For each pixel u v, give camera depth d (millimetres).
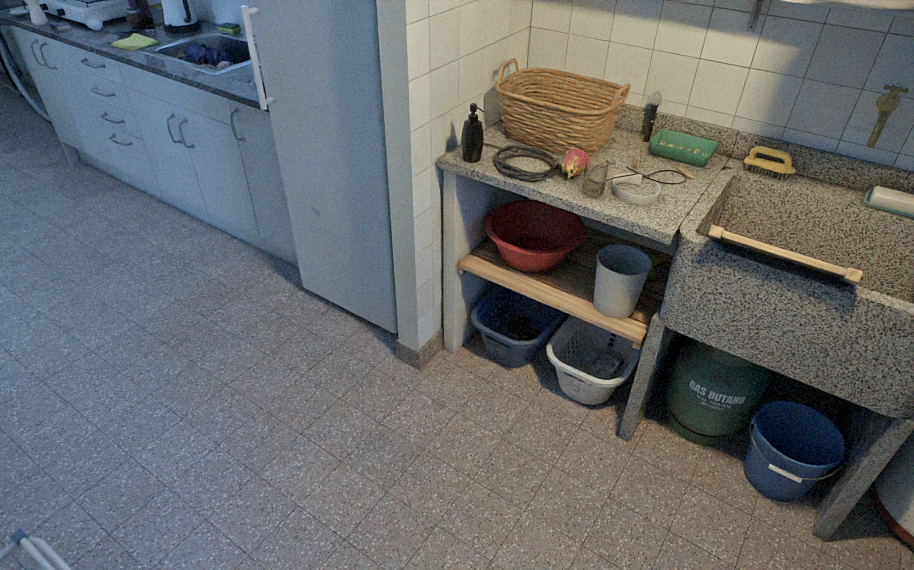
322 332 2521
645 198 1650
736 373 1866
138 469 1984
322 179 2201
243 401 2219
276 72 2044
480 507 1888
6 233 3090
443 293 2301
